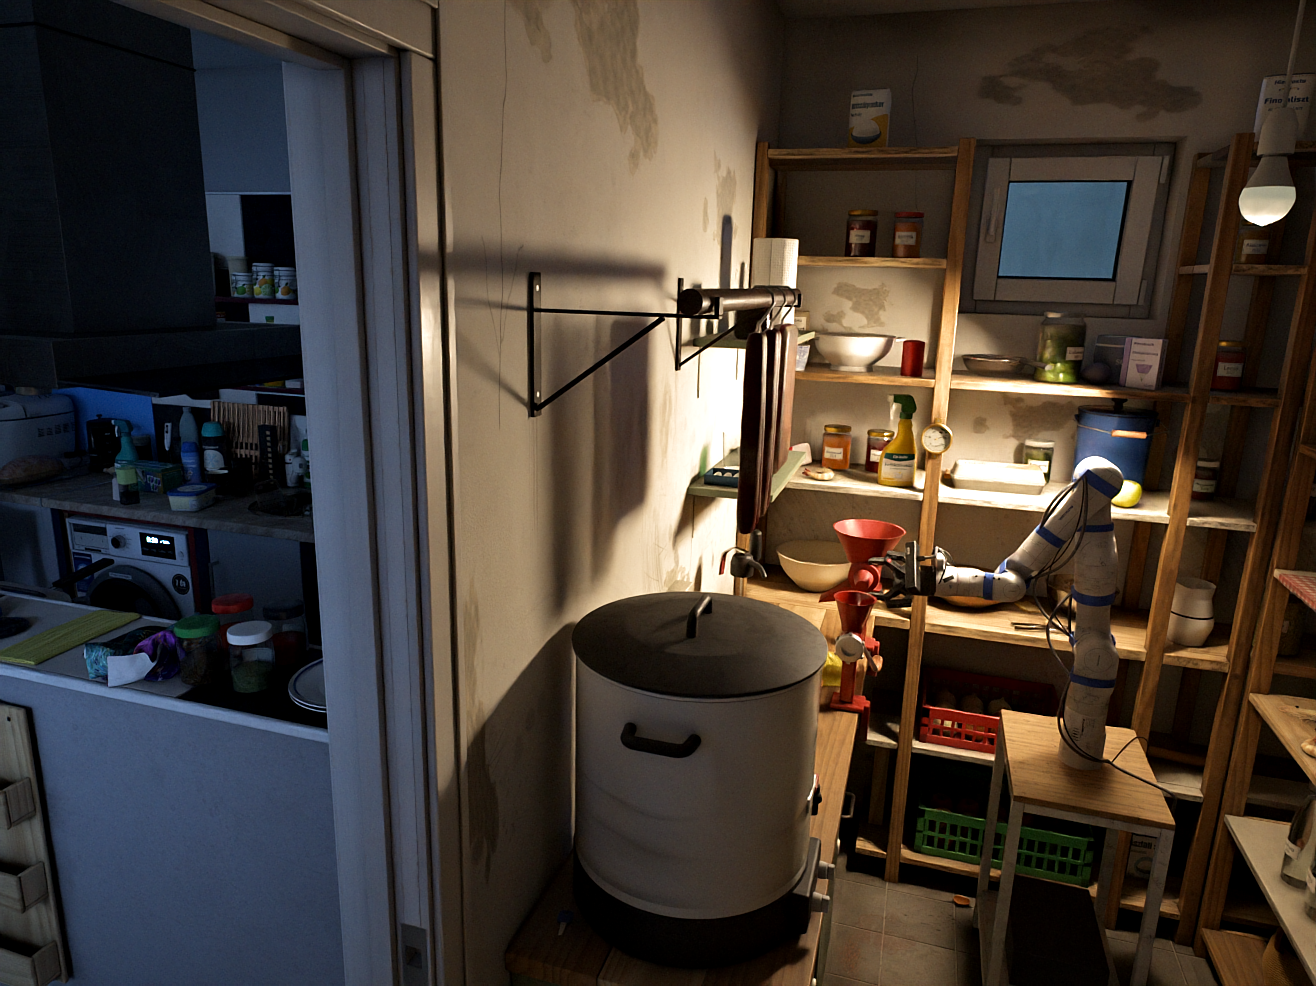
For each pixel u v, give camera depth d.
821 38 2.588
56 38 1.325
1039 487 2.437
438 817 0.999
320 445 0.924
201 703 1.208
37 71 1.308
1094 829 2.813
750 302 1.279
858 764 3.056
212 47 3.128
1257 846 2.204
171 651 1.309
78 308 1.401
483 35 0.955
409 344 0.873
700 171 1.856
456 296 0.953
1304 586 2.046
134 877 1.350
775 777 1.181
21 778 1.351
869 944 2.460
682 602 1.378
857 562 2.239
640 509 1.674
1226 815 2.332
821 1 2.431
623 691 1.154
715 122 1.936
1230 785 2.321
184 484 3.383
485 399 1.038
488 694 1.121
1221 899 2.392
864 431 2.800
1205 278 2.429
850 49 2.571
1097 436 2.386
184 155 1.568
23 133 1.342
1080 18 2.384
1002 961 2.213
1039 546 2.002
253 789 1.231
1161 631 2.321
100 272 1.432
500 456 1.090
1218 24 2.296
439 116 0.861
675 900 1.193
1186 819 2.763
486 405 1.042
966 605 2.590
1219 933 2.401
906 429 2.471
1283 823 2.304
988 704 2.778
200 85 3.493
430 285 0.878
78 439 4.091
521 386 1.128
